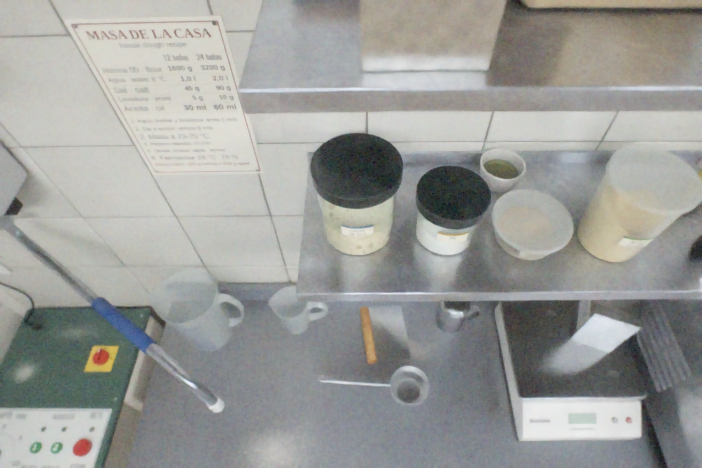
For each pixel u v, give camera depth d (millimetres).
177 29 570
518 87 335
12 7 548
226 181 821
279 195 854
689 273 627
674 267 634
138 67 617
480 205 585
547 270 634
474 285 622
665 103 344
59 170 796
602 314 871
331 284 627
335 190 544
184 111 681
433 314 1138
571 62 353
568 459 931
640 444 945
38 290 1185
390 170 562
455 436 963
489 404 1002
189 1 544
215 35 577
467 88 336
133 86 643
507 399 1008
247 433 974
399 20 313
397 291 618
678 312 867
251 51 368
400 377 1033
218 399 744
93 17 560
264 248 1009
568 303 1040
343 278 632
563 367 949
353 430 974
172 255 1036
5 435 1033
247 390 1030
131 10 553
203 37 580
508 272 634
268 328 1122
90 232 958
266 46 372
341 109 352
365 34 321
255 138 732
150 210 893
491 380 1034
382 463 934
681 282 619
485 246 661
